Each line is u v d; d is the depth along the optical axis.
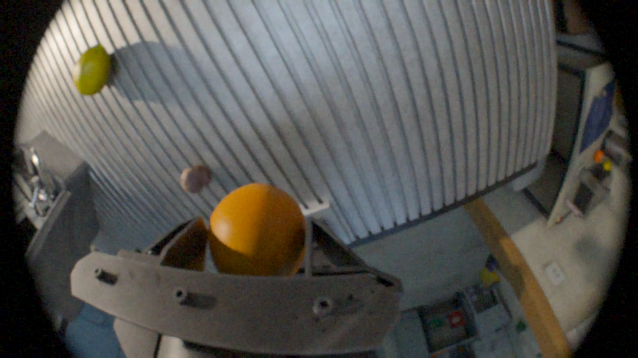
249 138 0.351
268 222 0.111
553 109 0.325
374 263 2.057
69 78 0.229
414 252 2.009
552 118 0.339
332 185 0.414
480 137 0.367
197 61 0.273
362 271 0.091
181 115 0.317
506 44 0.262
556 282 0.586
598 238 0.556
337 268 0.091
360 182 0.413
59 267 0.222
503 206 1.101
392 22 0.258
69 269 0.265
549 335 0.455
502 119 0.345
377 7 0.246
